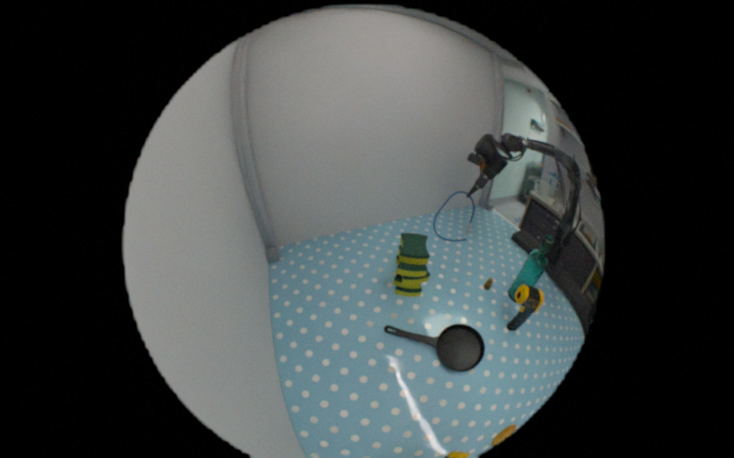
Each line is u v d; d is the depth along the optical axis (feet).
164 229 0.399
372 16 0.876
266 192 1.845
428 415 0.900
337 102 1.551
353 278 1.896
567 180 3.426
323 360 1.267
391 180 2.285
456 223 2.617
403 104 1.745
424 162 2.277
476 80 1.674
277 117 1.446
